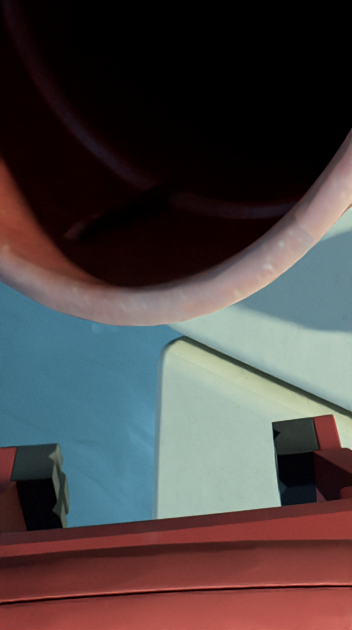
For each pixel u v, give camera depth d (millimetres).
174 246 227
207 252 217
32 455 263
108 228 236
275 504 429
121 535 219
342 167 170
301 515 224
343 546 107
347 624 97
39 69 266
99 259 224
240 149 271
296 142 277
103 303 210
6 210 236
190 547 105
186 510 460
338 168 171
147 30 290
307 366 403
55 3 274
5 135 253
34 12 270
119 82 276
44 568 102
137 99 275
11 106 258
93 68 274
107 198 248
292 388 425
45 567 102
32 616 95
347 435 403
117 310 208
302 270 394
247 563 103
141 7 292
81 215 240
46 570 101
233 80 296
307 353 402
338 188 172
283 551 105
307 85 307
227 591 99
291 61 313
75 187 249
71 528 223
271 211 233
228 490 442
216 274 191
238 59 303
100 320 211
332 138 281
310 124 289
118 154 258
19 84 263
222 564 102
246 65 303
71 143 260
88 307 212
